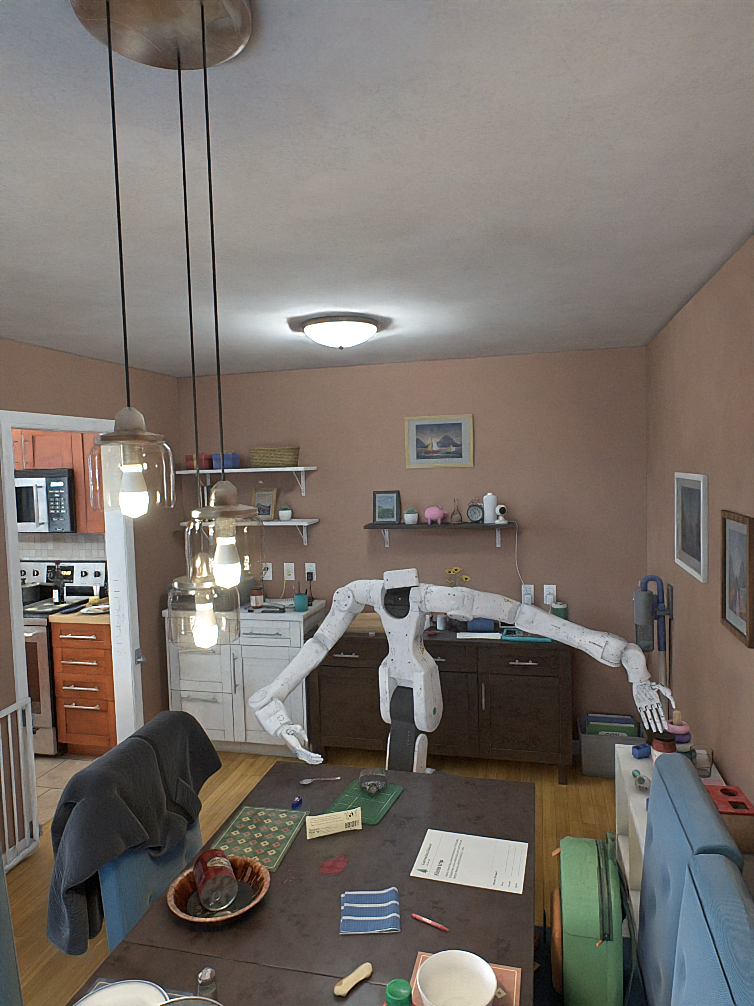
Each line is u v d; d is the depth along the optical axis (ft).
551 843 9.982
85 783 5.509
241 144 4.105
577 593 12.739
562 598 12.814
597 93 3.649
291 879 5.428
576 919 4.908
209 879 4.980
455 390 13.043
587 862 5.121
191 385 14.417
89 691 13.151
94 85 3.430
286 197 4.937
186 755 6.685
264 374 13.990
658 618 10.199
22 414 10.050
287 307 8.369
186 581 3.113
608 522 12.514
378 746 12.413
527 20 3.024
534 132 4.065
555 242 6.155
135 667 12.775
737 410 6.655
